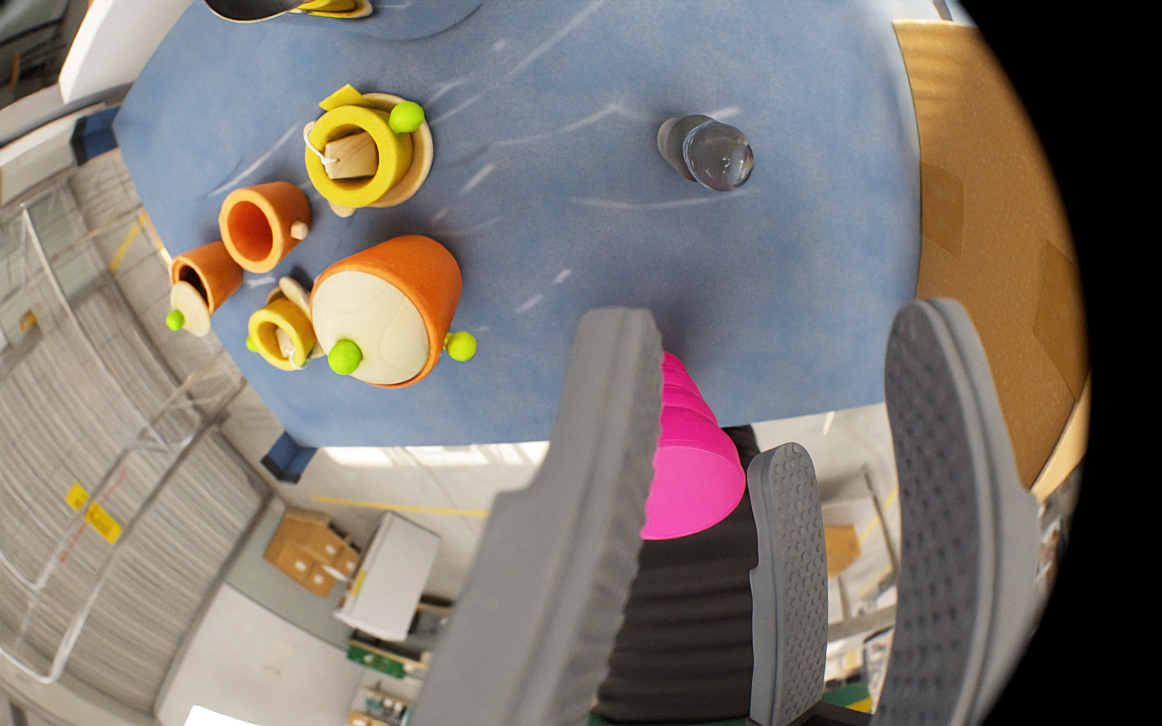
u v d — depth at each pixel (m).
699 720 0.288
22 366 1.149
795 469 0.085
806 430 1.263
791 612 0.070
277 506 3.255
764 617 0.077
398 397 0.310
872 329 0.155
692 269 0.181
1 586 0.612
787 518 0.080
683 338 0.209
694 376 0.223
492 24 0.125
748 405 0.224
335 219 0.217
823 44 0.073
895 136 0.081
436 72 0.147
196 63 0.148
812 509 0.080
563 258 0.199
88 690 0.861
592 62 0.128
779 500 0.082
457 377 0.278
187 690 1.748
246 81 0.159
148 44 0.138
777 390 0.209
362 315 0.156
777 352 0.192
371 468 2.306
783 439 1.332
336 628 3.555
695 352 0.212
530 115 0.153
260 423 2.390
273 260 0.199
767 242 0.156
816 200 0.130
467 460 1.967
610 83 0.133
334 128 0.145
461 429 0.315
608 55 0.123
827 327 0.169
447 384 0.285
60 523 1.280
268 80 0.158
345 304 0.156
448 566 3.136
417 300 0.160
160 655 1.655
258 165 0.200
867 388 0.179
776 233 0.151
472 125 0.163
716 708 0.289
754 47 0.094
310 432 0.390
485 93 0.151
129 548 1.761
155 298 1.859
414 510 2.531
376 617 2.107
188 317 0.229
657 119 0.137
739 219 0.154
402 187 0.185
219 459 2.703
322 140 0.150
